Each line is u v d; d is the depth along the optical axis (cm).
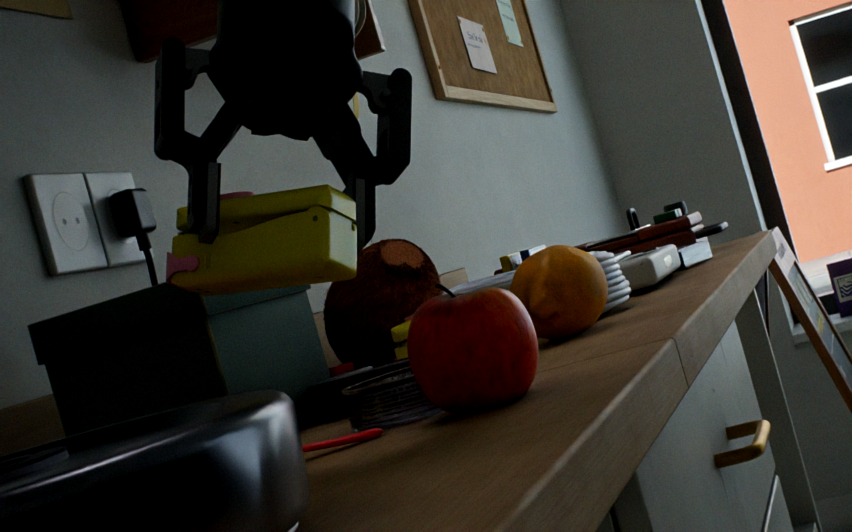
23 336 106.6
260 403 48.4
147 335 90.9
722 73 399.3
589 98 388.4
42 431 101.7
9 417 98.4
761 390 204.0
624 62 385.0
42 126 117.3
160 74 73.3
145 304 90.4
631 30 383.9
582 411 64.4
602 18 385.8
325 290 167.4
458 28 261.2
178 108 72.5
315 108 75.2
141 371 91.3
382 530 48.3
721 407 118.7
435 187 222.8
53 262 111.9
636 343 89.7
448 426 73.9
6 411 98.3
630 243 184.1
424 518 48.3
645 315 110.9
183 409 58.3
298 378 98.4
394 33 224.7
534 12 346.0
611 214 370.7
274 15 74.6
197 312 89.1
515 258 175.5
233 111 72.9
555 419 64.3
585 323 108.7
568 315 107.4
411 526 47.5
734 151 378.5
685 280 141.7
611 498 58.6
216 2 133.7
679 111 381.8
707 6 399.2
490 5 293.6
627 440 64.9
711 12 399.0
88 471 40.9
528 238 273.5
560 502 50.7
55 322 92.9
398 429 79.6
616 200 384.5
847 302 379.2
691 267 163.5
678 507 87.0
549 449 55.8
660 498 82.2
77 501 40.2
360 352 123.0
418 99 227.3
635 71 384.4
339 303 122.3
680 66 380.9
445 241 219.8
